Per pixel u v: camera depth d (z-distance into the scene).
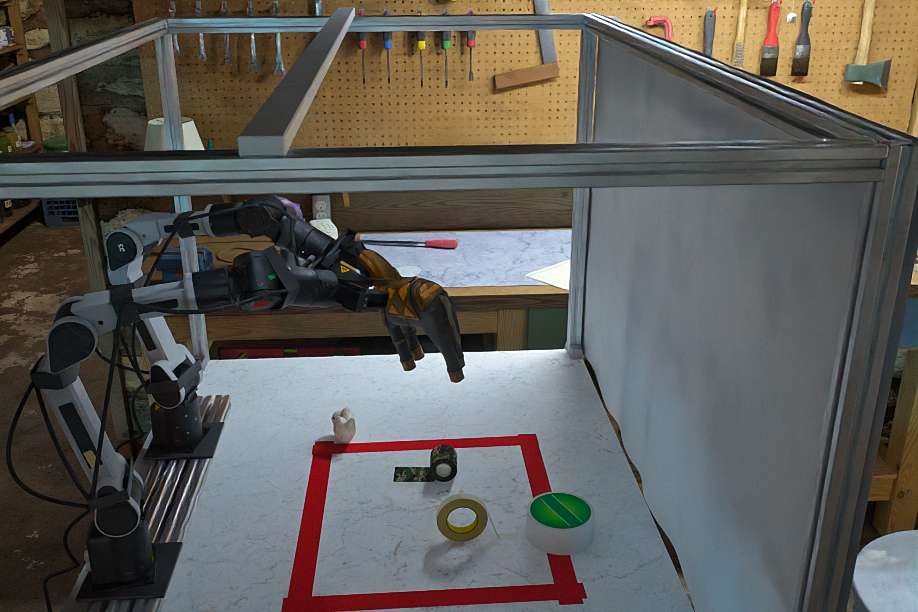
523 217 3.025
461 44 2.862
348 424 1.780
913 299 2.582
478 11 2.767
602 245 1.972
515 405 1.962
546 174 0.720
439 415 1.923
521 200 3.002
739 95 1.063
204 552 1.499
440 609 1.371
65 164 0.690
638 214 1.647
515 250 2.815
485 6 2.763
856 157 0.729
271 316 2.504
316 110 2.850
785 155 0.724
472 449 1.796
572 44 2.821
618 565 1.465
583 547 1.498
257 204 1.513
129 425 3.300
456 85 2.846
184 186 0.702
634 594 1.401
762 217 1.085
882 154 0.729
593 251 2.064
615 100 1.795
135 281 1.634
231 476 1.709
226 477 1.706
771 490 1.079
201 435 1.755
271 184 0.706
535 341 2.560
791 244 1.009
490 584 1.423
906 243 0.777
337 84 2.824
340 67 2.805
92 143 2.924
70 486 3.222
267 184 0.706
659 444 1.543
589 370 3.170
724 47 2.852
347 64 2.803
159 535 1.521
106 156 0.708
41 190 0.696
